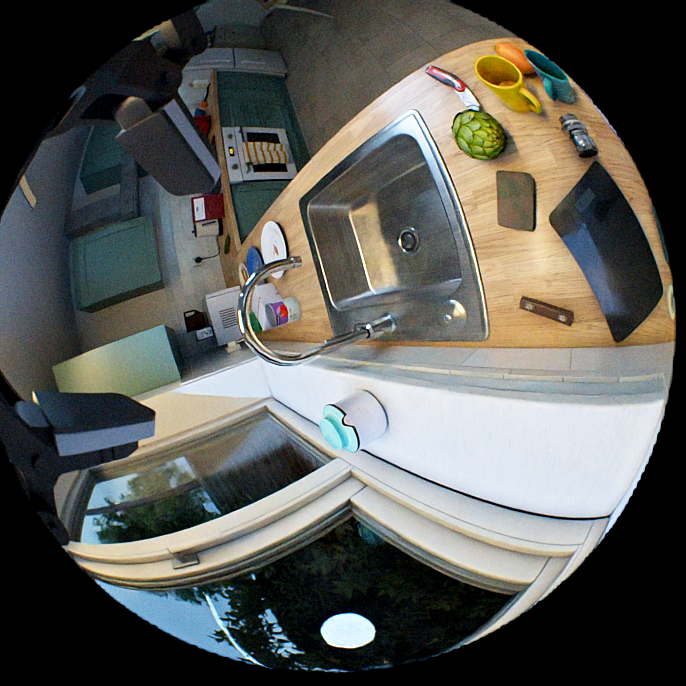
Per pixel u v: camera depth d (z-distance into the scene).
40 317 0.688
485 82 0.157
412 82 0.311
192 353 1.875
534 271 0.301
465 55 0.179
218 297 1.540
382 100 0.391
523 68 0.093
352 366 0.593
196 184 0.064
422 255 0.666
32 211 0.423
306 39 1.250
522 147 0.228
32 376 0.497
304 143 1.941
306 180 0.718
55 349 0.845
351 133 0.505
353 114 1.411
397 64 0.907
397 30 0.667
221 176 1.470
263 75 1.594
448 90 0.268
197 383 0.866
